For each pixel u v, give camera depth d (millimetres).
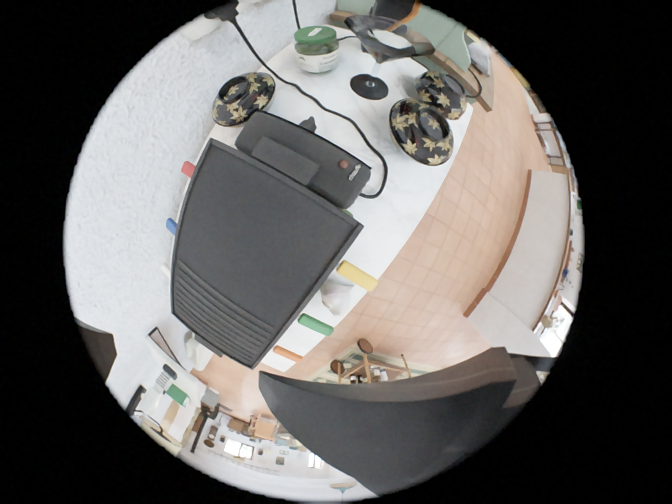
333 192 191
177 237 186
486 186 975
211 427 2198
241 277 202
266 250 190
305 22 107
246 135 171
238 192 172
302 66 172
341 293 267
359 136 236
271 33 107
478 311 1170
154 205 205
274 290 205
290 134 172
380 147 240
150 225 214
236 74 168
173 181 230
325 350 1490
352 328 1393
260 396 2048
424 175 248
